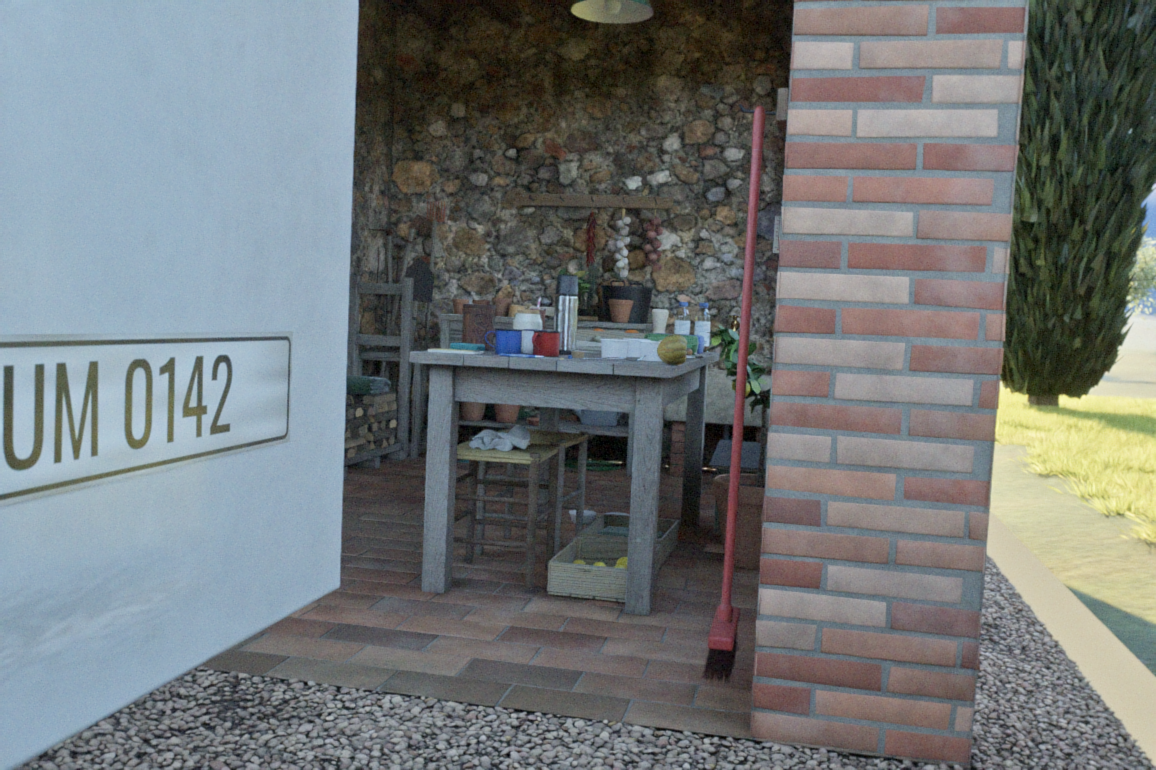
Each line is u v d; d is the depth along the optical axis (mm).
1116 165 11074
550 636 2860
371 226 6315
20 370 673
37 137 677
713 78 6106
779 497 2188
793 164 2141
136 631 813
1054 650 2958
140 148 781
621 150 6236
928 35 2073
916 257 2101
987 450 2097
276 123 974
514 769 2028
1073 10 10872
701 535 4301
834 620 2178
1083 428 9091
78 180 717
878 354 2128
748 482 3982
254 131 937
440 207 6503
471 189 6455
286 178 998
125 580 795
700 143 6138
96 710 771
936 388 2106
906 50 2080
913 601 2145
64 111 700
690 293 6205
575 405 3135
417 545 3871
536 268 6388
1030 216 11122
